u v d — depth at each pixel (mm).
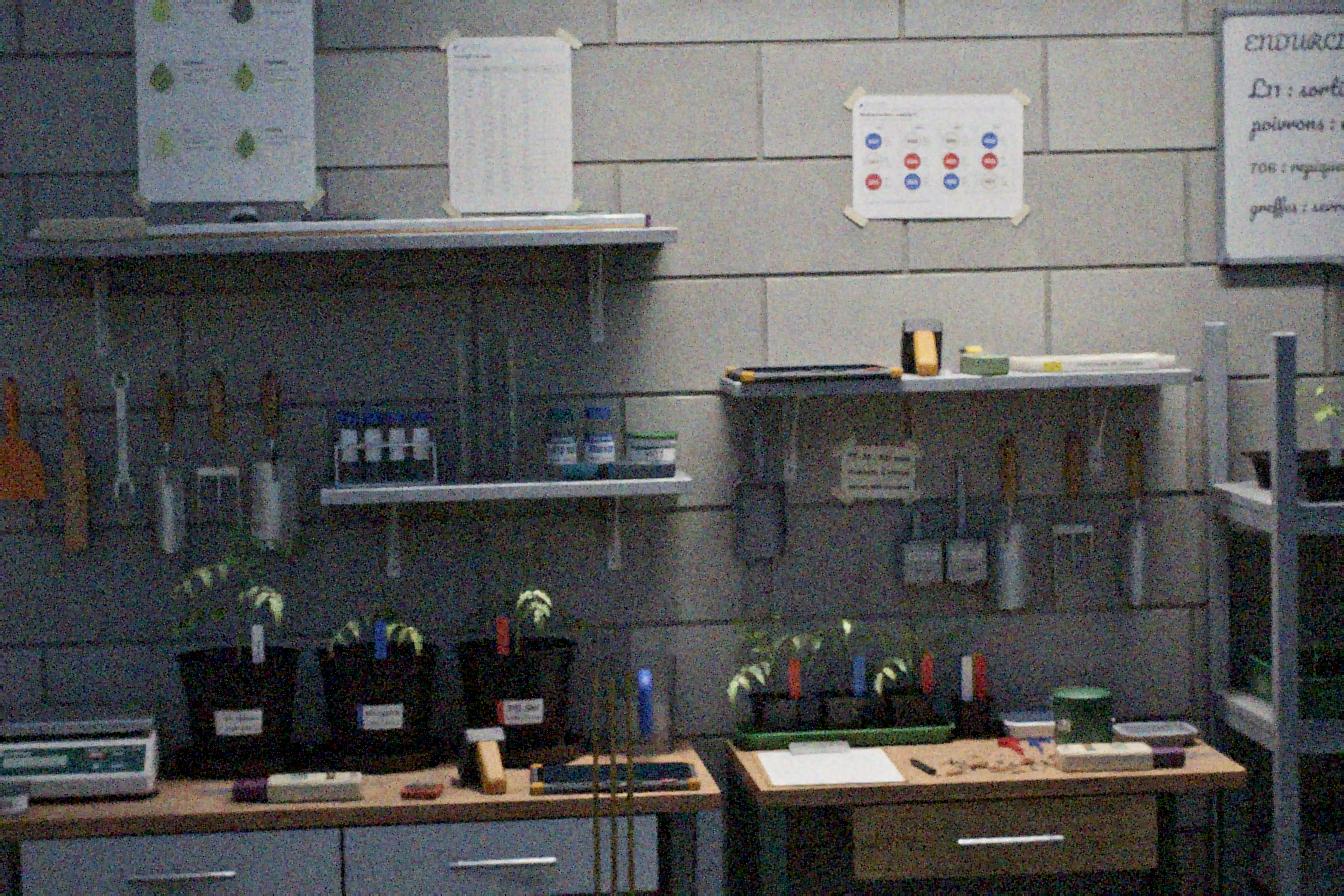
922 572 5673
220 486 5557
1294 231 5744
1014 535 5732
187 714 5629
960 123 5681
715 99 5638
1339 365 5783
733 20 5631
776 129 5652
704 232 5654
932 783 5240
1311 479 5364
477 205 5610
